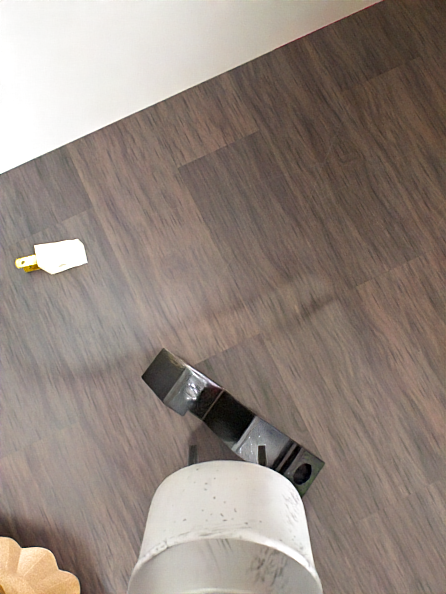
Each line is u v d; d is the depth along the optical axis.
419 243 0.328
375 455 0.305
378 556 0.295
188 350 0.320
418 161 0.339
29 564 0.290
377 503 0.300
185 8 0.279
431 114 0.344
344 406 0.311
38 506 0.305
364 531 0.297
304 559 0.169
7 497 0.307
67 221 0.338
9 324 0.327
